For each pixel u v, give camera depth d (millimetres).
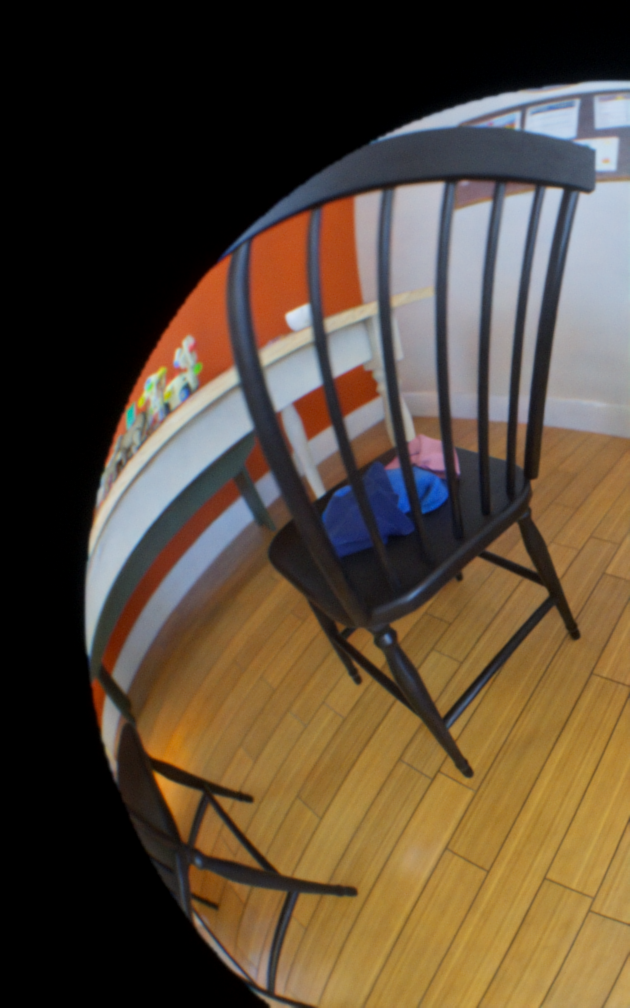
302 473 1552
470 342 1490
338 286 1189
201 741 652
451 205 170
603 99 404
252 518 1337
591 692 853
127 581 537
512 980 457
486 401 384
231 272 67
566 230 292
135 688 678
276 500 1423
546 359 432
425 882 566
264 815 580
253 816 569
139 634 756
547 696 844
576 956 500
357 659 655
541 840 644
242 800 550
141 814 148
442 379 310
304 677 835
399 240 1087
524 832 652
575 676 878
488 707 821
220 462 861
